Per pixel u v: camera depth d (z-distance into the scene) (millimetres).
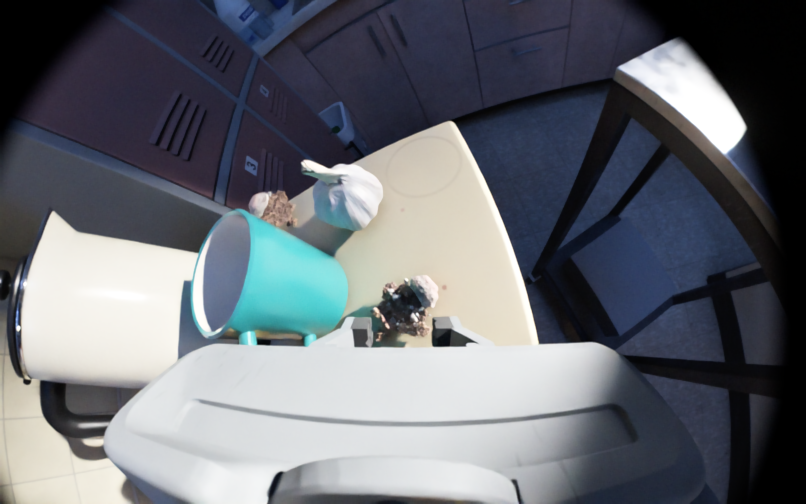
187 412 66
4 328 140
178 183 221
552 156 842
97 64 102
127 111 150
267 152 383
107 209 186
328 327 188
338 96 810
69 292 91
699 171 93
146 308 139
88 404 245
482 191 153
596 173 235
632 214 667
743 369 109
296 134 487
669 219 576
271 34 488
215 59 265
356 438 59
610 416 51
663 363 270
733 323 381
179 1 172
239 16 494
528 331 134
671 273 579
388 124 1003
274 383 77
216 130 276
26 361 71
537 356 78
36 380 176
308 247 162
